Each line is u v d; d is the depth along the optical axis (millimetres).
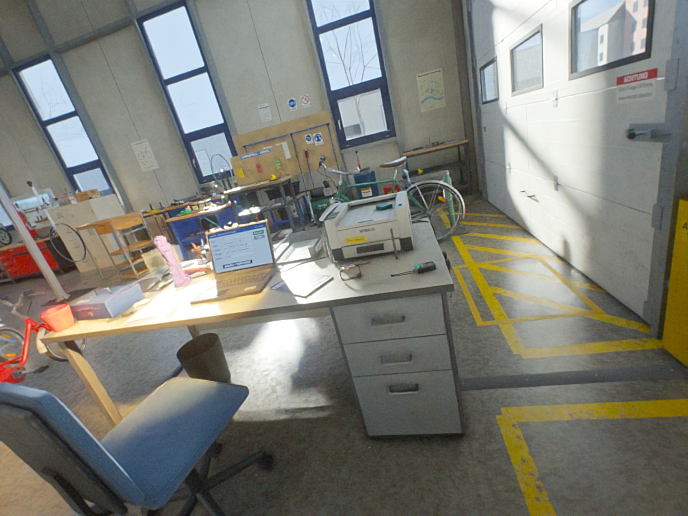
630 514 940
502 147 3373
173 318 1239
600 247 1907
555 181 2322
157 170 6376
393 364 1122
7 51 5947
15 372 2341
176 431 1070
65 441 726
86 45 5689
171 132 6039
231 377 2014
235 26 5209
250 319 2106
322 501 1179
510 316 1932
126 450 1033
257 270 1493
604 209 1805
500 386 1469
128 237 6460
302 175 5955
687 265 1234
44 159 6683
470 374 1581
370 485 1192
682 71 1148
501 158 3468
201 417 1100
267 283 1344
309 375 1857
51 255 6554
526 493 1051
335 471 1275
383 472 1226
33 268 6765
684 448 1066
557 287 2100
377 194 5323
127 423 1155
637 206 1542
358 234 1325
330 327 2294
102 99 6010
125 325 1287
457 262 2807
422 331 1102
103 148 6373
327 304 1081
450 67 4958
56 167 6711
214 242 1517
